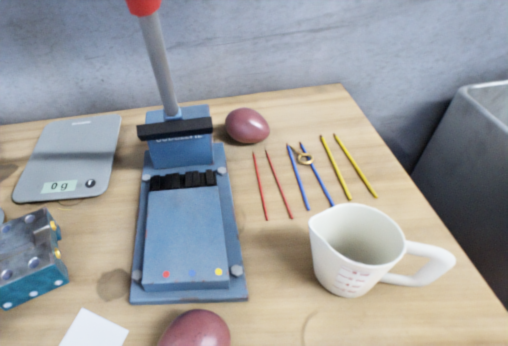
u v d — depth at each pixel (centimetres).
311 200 44.5
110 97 67.8
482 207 55.4
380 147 49.3
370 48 58.3
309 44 58.2
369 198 43.2
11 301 39.9
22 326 38.8
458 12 53.4
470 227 58.4
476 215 56.8
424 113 67.7
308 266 38.0
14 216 52.3
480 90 58.8
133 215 48.1
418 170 71.2
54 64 62.9
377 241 33.7
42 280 39.6
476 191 56.3
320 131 54.1
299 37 57.4
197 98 67.2
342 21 55.2
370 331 32.2
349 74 62.1
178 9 54.8
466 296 32.9
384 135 72.2
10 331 38.7
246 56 60.3
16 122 73.6
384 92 64.5
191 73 63.2
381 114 68.3
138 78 64.4
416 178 72.1
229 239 40.8
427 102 65.8
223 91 65.8
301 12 54.4
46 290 41.1
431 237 37.9
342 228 35.8
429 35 56.3
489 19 54.0
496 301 32.2
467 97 56.7
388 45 57.8
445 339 30.7
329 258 31.4
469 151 57.0
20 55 61.9
